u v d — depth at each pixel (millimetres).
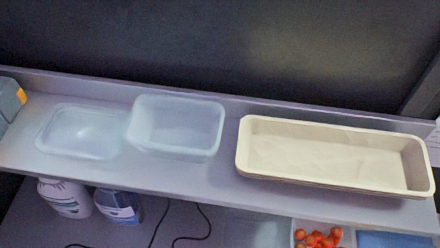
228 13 466
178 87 608
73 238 802
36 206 847
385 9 424
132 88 571
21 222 822
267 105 552
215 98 558
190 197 510
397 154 536
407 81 514
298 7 442
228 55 528
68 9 505
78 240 799
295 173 514
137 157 544
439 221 795
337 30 461
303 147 541
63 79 582
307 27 465
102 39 543
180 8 472
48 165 533
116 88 578
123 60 575
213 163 540
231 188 514
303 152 536
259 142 546
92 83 578
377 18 437
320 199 506
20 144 555
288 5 442
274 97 590
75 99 614
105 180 520
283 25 468
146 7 480
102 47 558
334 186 479
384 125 547
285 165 521
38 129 574
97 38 543
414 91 498
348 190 483
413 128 541
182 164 538
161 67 574
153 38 524
